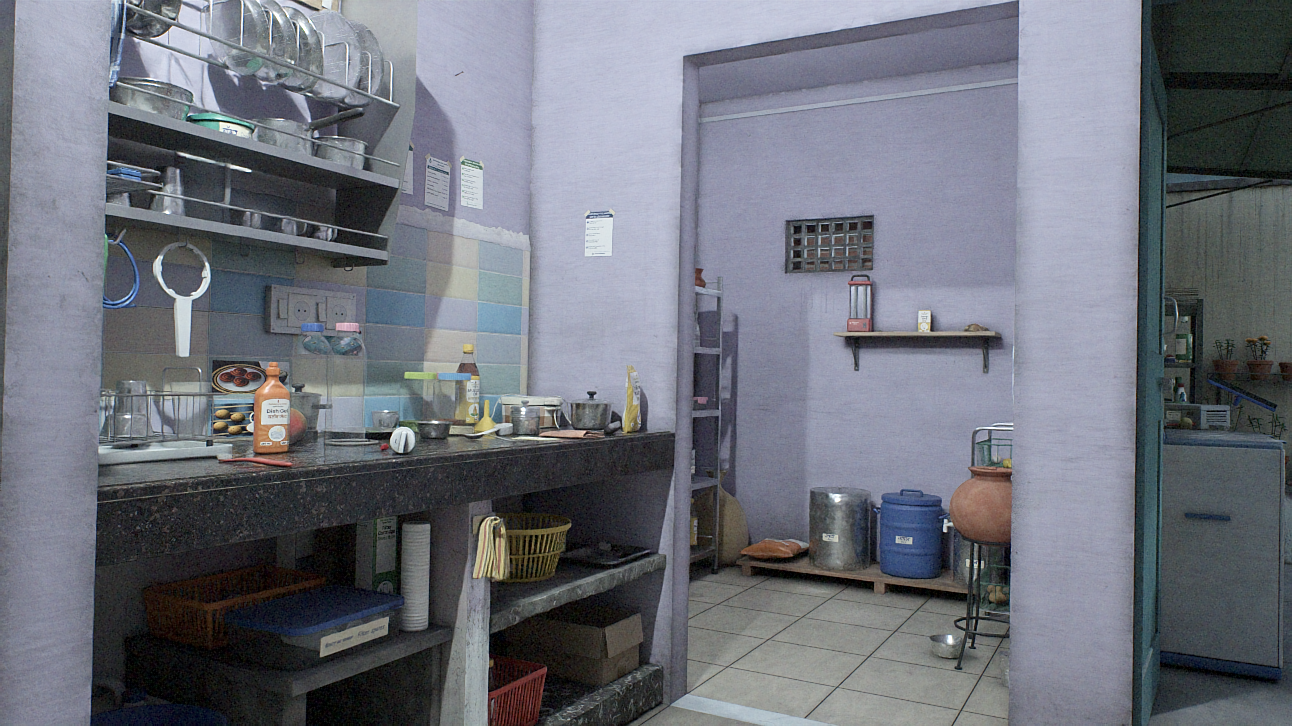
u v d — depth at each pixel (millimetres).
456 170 2856
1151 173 2782
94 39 1238
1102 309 2324
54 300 1197
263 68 2057
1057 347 2373
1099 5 2342
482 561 2046
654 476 2931
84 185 1229
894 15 2594
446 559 2089
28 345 1170
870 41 4392
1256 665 3241
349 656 1841
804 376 5096
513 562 2448
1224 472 3297
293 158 2027
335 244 2176
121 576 1939
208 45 2103
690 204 2973
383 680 2129
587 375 3062
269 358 2247
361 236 2372
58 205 1200
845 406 4979
